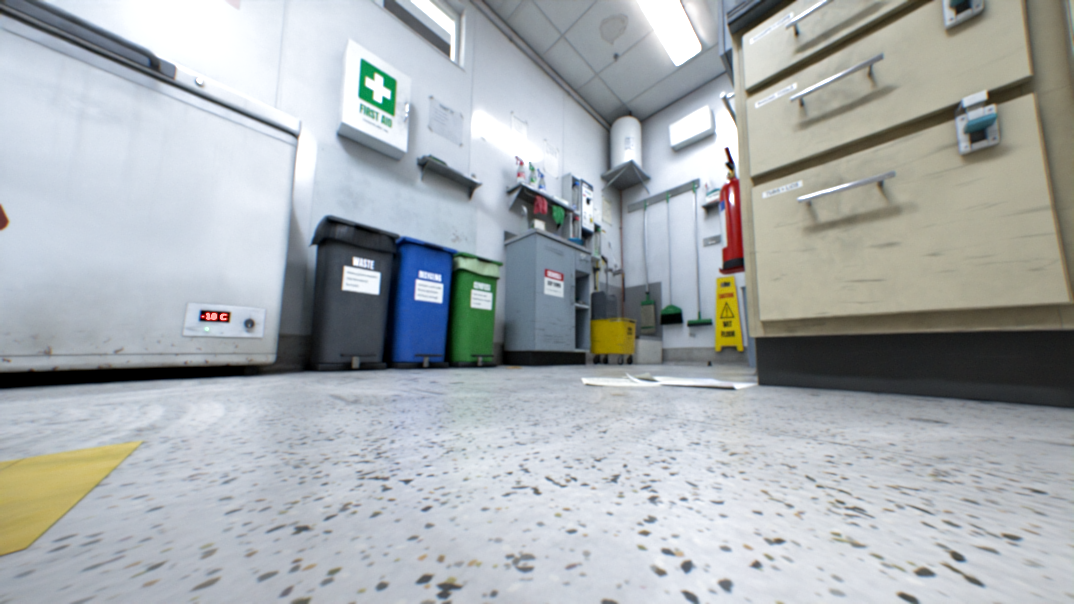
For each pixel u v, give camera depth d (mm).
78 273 984
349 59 1962
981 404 605
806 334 821
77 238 988
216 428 347
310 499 173
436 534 138
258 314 1233
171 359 1083
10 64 953
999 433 364
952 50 687
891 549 133
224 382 950
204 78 1186
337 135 2009
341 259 1616
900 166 719
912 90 719
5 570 131
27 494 198
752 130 934
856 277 751
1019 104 628
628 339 3133
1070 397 610
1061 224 599
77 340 975
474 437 301
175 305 1097
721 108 3668
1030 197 609
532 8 3010
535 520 149
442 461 232
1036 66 633
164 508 169
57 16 1002
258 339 1230
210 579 114
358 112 1975
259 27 1786
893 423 396
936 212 678
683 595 104
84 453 273
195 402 547
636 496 176
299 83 1891
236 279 1200
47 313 950
